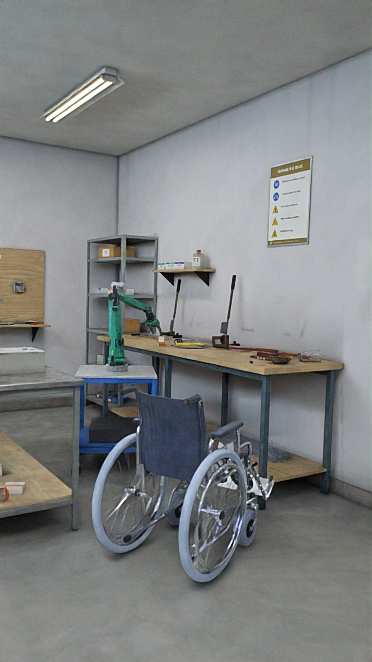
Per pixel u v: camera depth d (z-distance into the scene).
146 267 6.007
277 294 4.282
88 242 6.294
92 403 6.576
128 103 4.671
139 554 2.860
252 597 2.485
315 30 3.292
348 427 3.721
